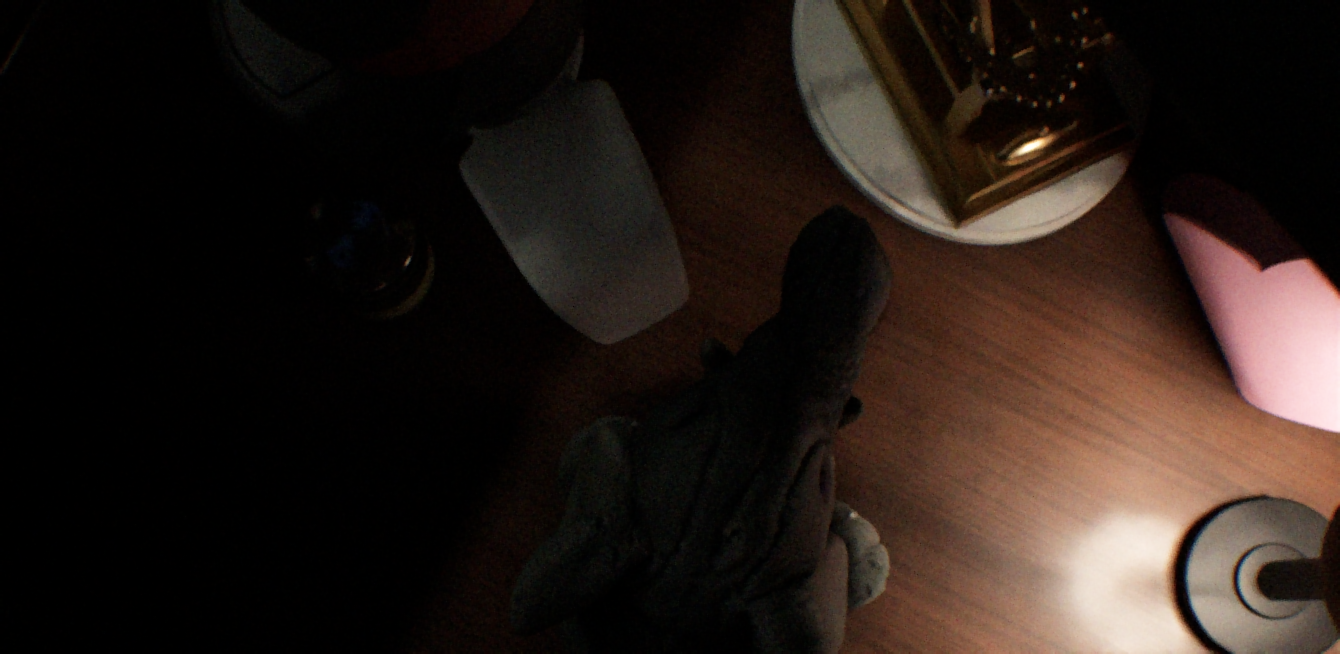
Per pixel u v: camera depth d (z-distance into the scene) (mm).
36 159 662
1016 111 794
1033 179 804
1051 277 827
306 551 832
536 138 489
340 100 425
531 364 837
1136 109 815
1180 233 733
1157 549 809
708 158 843
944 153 795
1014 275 828
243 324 847
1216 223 805
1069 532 812
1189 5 214
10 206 661
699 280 837
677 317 835
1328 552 614
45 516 842
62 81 637
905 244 833
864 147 821
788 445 610
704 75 848
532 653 820
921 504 818
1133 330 821
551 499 828
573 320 504
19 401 762
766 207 839
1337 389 722
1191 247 730
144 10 686
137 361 848
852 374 621
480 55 414
